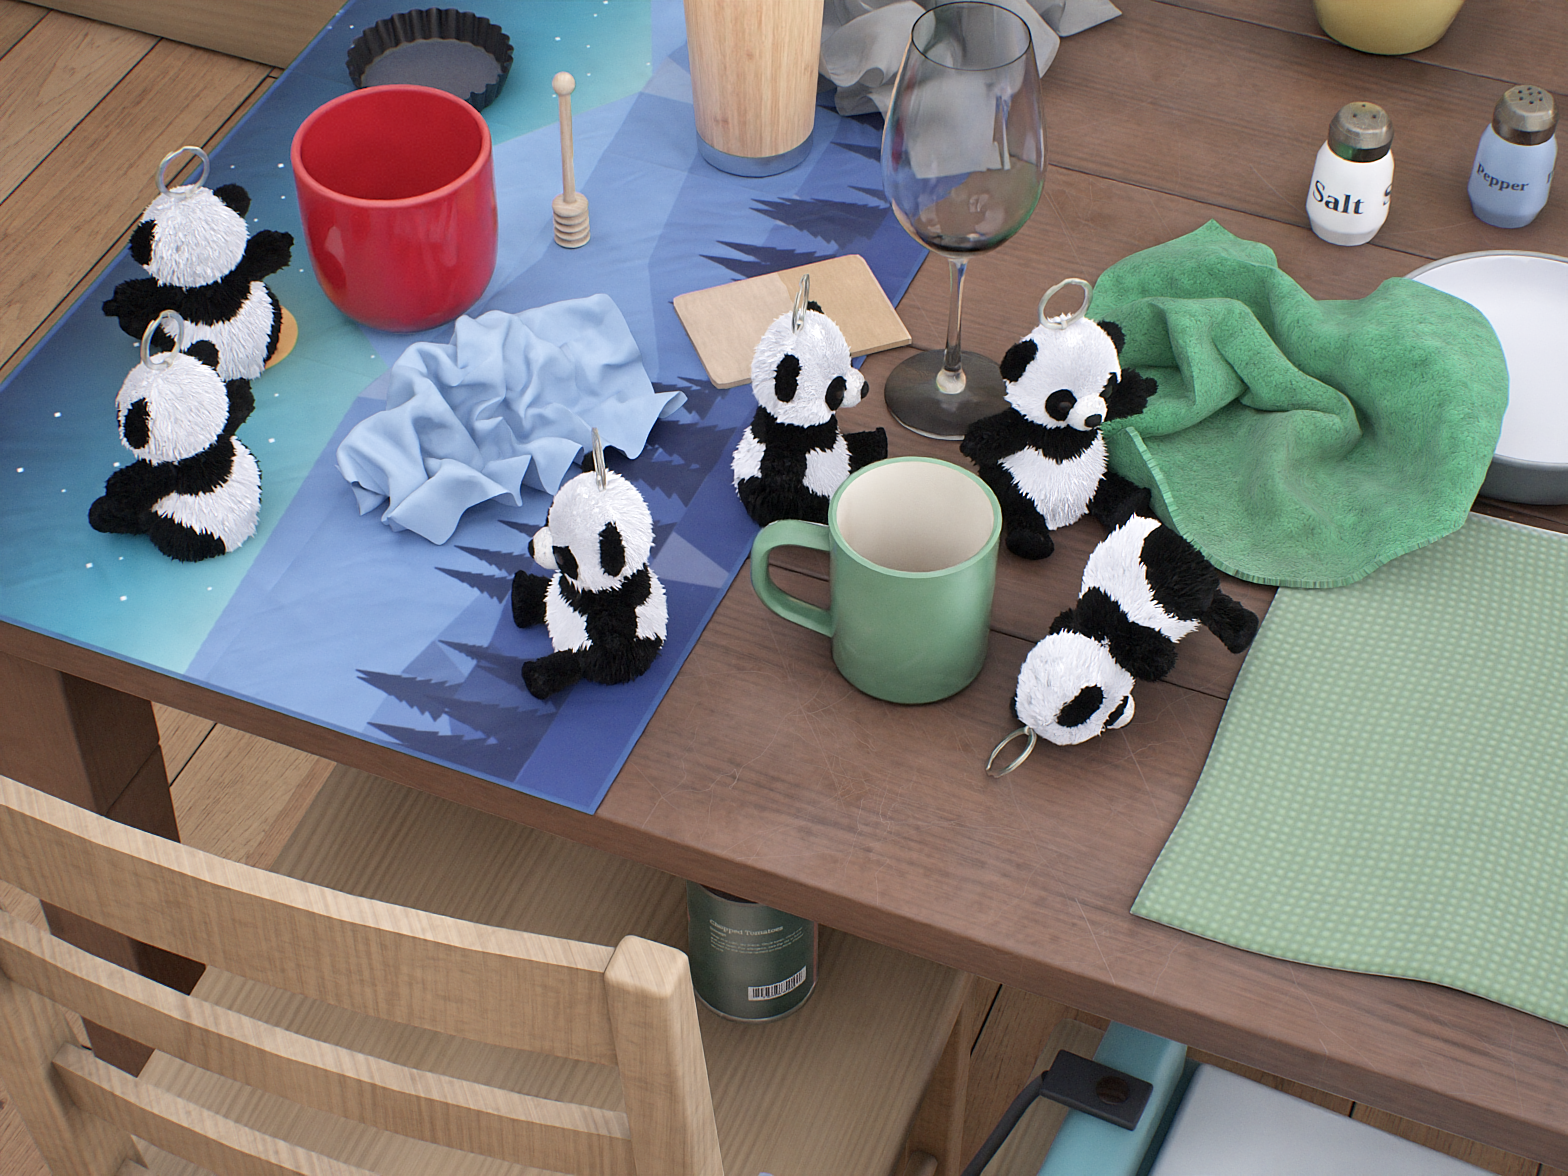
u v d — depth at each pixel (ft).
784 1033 5.162
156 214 4.690
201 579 4.588
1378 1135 4.630
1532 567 4.591
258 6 9.521
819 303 5.042
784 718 4.383
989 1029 6.950
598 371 4.843
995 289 5.096
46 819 3.645
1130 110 5.467
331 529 4.667
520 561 4.615
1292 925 4.090
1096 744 4.345
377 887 5.397
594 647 4.246
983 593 4.276
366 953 3.588
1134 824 4.235
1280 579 4.549
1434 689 4.414
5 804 3.662
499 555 4.625
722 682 4.436
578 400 4.858
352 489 4.733
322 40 5.624
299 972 3.698
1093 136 5.410
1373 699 4.398
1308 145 5.389
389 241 4.764
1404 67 5.563
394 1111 3.963
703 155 5.343
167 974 5.493
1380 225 5.163
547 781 4.290
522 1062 5.119
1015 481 4.591
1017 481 4.595
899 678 4.342
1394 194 5.285
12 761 5.008
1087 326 4.479
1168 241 5.189
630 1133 3.775
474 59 5.570
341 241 4.788
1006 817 4.245
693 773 4.307
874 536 4.438
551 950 3.498
